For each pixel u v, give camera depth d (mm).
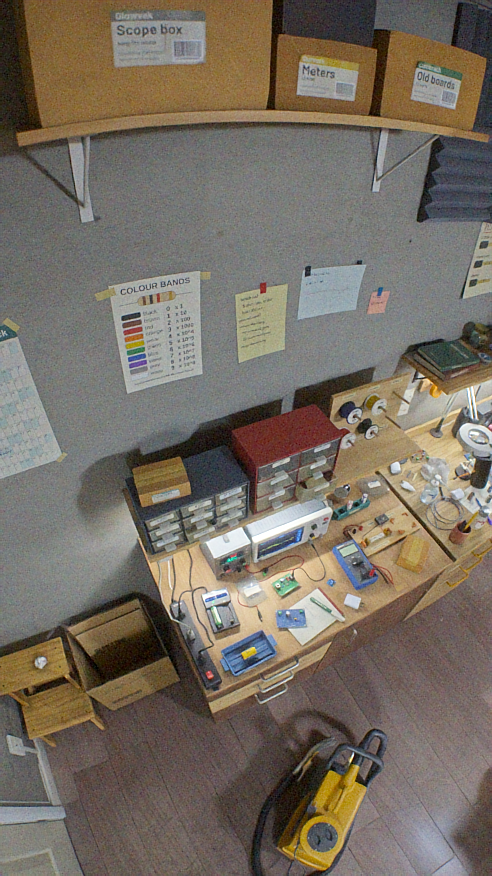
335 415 1307
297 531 1423
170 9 386
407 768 1609
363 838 1408
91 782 1540
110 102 446
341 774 1402
